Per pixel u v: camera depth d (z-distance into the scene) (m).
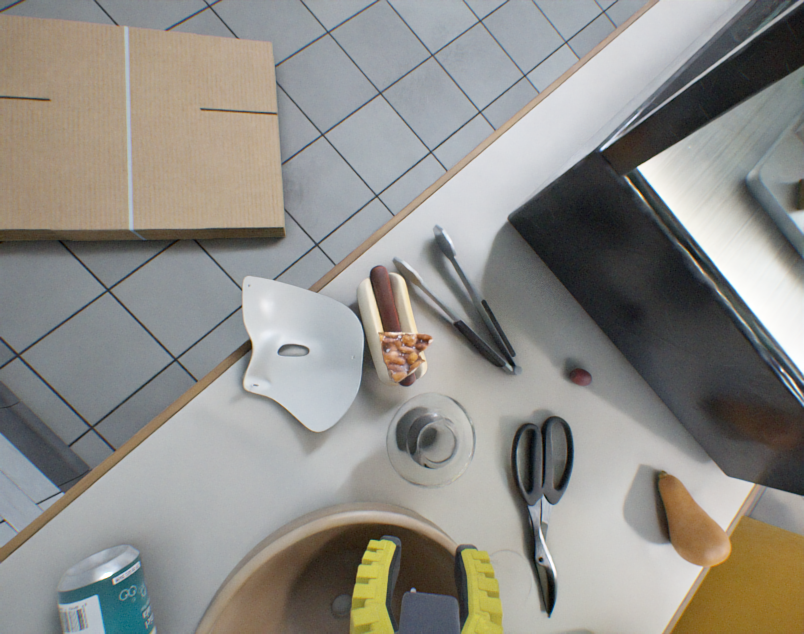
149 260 1.291
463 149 1.616
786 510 1.806
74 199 1.165
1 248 1.196
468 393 0.531
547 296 0.577
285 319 0.479
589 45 1.839
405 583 0.462
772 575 1.244
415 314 0.526
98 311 1.238
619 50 0.665
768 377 0.415
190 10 1.414
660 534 0.578
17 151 1.144
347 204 1.472
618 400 0.586
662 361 0.521
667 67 0.607
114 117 1.216
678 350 0.485
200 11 1.424
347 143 1.499
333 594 0.455
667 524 0.582
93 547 0.413
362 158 1.507
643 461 0.585
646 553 0.569
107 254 1.263
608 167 0.384
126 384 1.234
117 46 1.242
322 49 1.518
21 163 1.143
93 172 1.185
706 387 0.494
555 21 1.807
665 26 0.697
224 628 0.358
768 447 0.487
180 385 1.270
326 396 0.472
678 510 0.550
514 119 0.599
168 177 1.234
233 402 0.460
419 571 0.447
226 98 1.305
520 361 0.555
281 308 0.475
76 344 1.214
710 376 0.476
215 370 0.460
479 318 0.548
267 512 0.456
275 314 0.472
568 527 0.544
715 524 0.538
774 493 1.801
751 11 0.456
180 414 0.446
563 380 0.568
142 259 1.285
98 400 1.211
